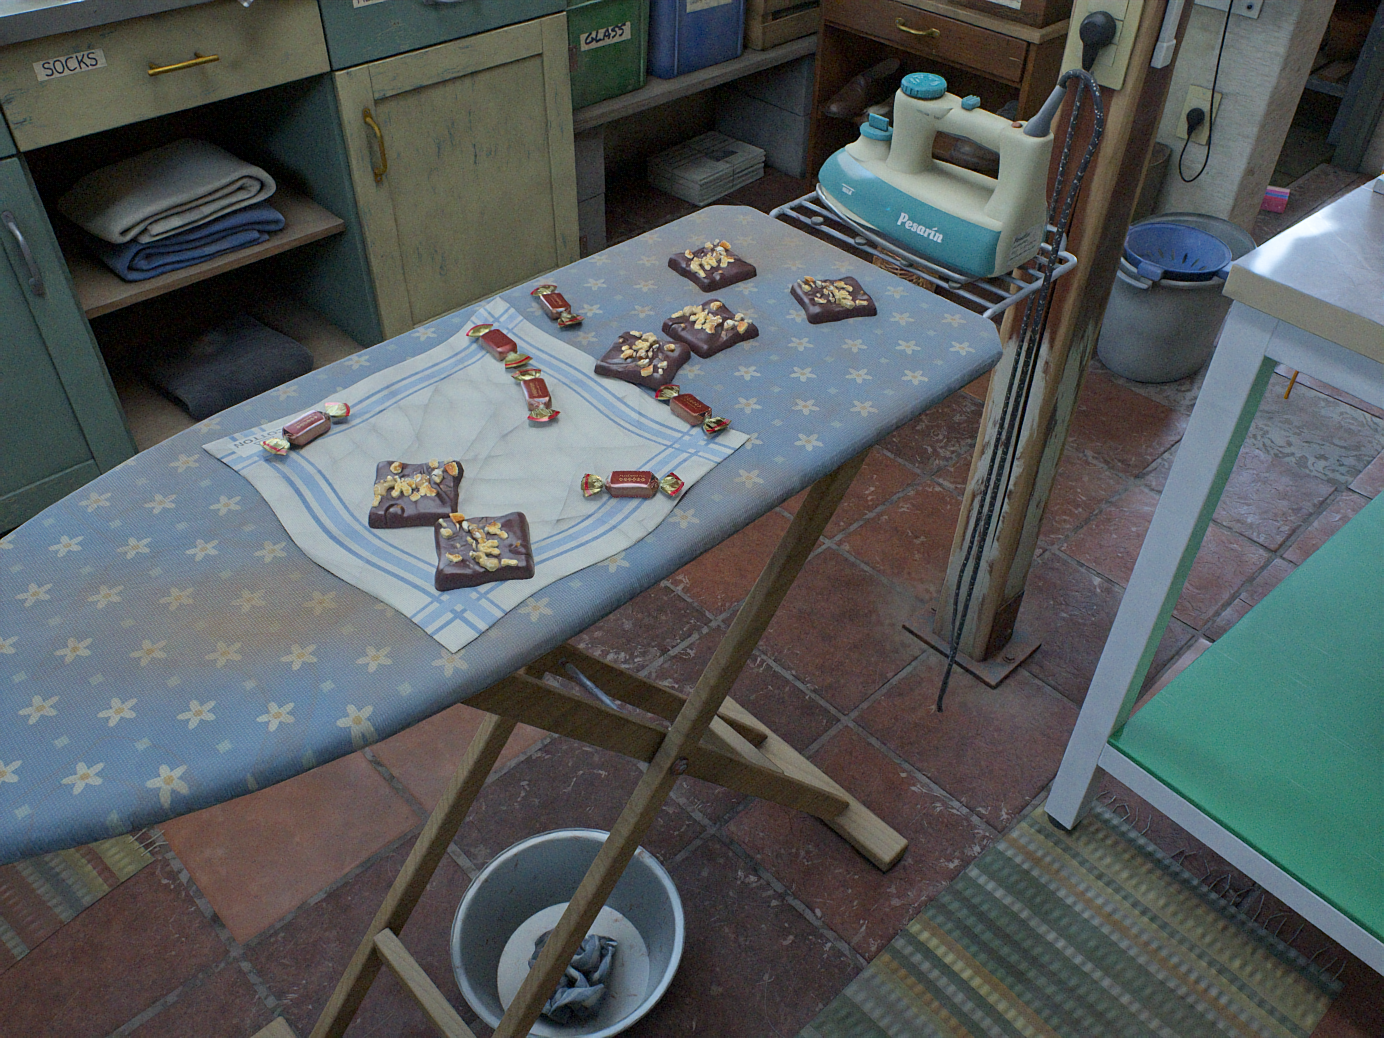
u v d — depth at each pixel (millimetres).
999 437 1559
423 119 2130
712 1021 1425
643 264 1101
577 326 1013
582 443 882
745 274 1078
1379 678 1568
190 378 2194
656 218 3094
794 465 869
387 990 1448
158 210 1935
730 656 1097
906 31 2626
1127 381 2534
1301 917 1548
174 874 1568
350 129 2028
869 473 2268
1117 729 1495
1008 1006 1442
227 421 896
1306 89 3923
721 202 3178
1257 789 1424
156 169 2045
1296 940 1522
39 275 1744
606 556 785
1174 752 1466
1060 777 1589
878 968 1480
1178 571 1291
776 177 3306
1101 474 2278
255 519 809
